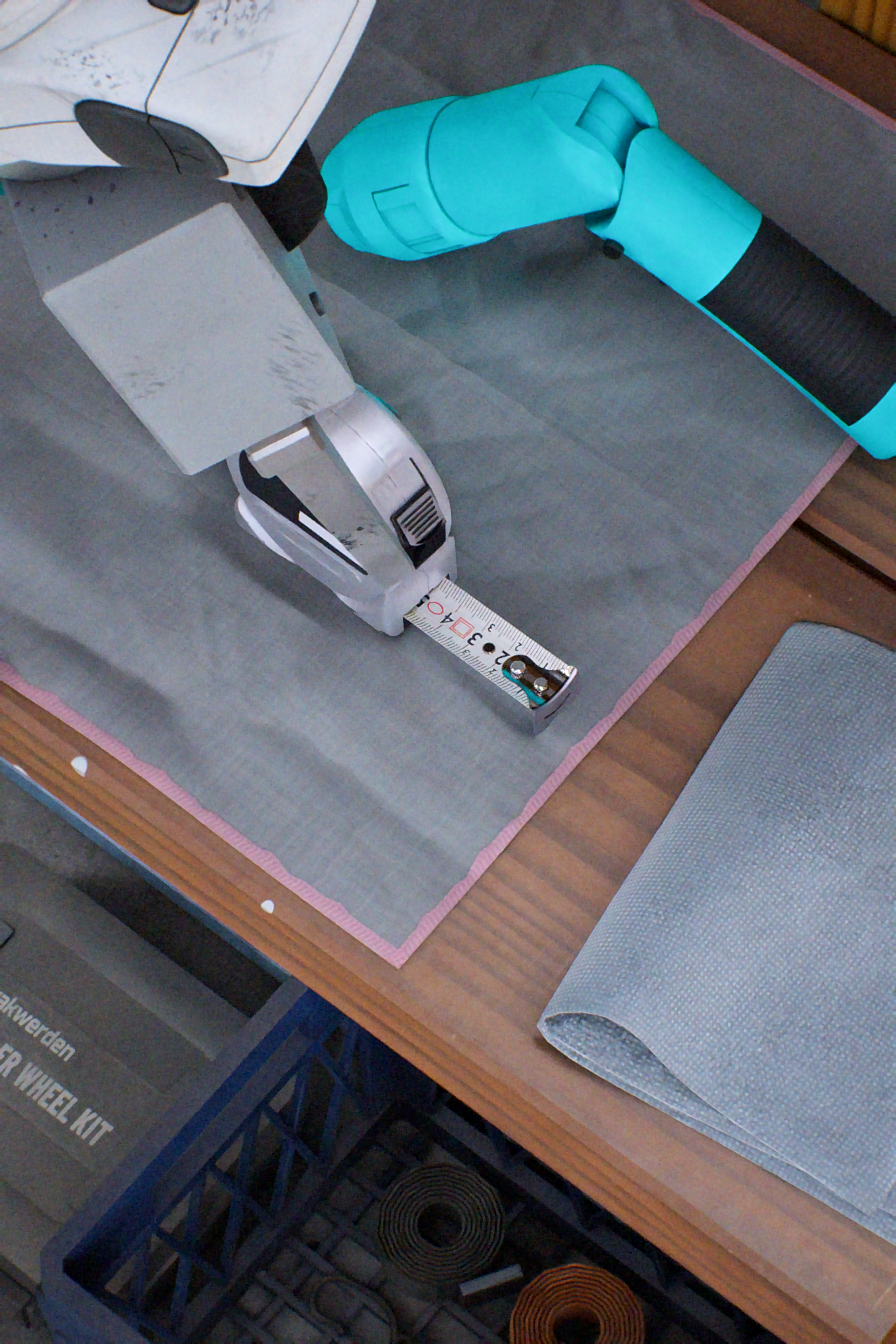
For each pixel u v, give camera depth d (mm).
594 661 910
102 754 896
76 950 1775
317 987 894
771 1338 1667
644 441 947
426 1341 1732
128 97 652
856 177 997
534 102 894
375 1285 1748
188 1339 1715
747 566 925
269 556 927
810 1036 845
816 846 855
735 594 922
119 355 728
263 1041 1529
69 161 682
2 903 1789
